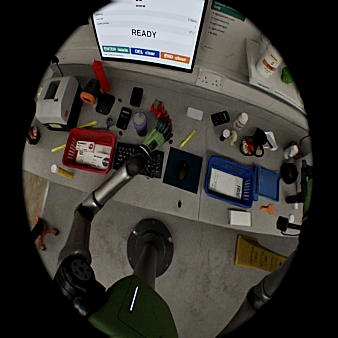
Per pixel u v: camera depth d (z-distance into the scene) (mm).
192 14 369
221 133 790
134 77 795
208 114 812
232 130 801
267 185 730
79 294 265
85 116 754
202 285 1416
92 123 733
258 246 1293
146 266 762
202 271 1450
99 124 748
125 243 1459
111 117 763
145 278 623
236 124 773
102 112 752
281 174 751
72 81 640
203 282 1424
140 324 281
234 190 717
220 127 799
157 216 1546
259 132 657
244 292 1417
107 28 425
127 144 715
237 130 804
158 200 683
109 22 407
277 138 819
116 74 794
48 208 1460
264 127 828
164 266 1395
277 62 354
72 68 781
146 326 287
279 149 803
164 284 1395
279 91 422
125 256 1429
